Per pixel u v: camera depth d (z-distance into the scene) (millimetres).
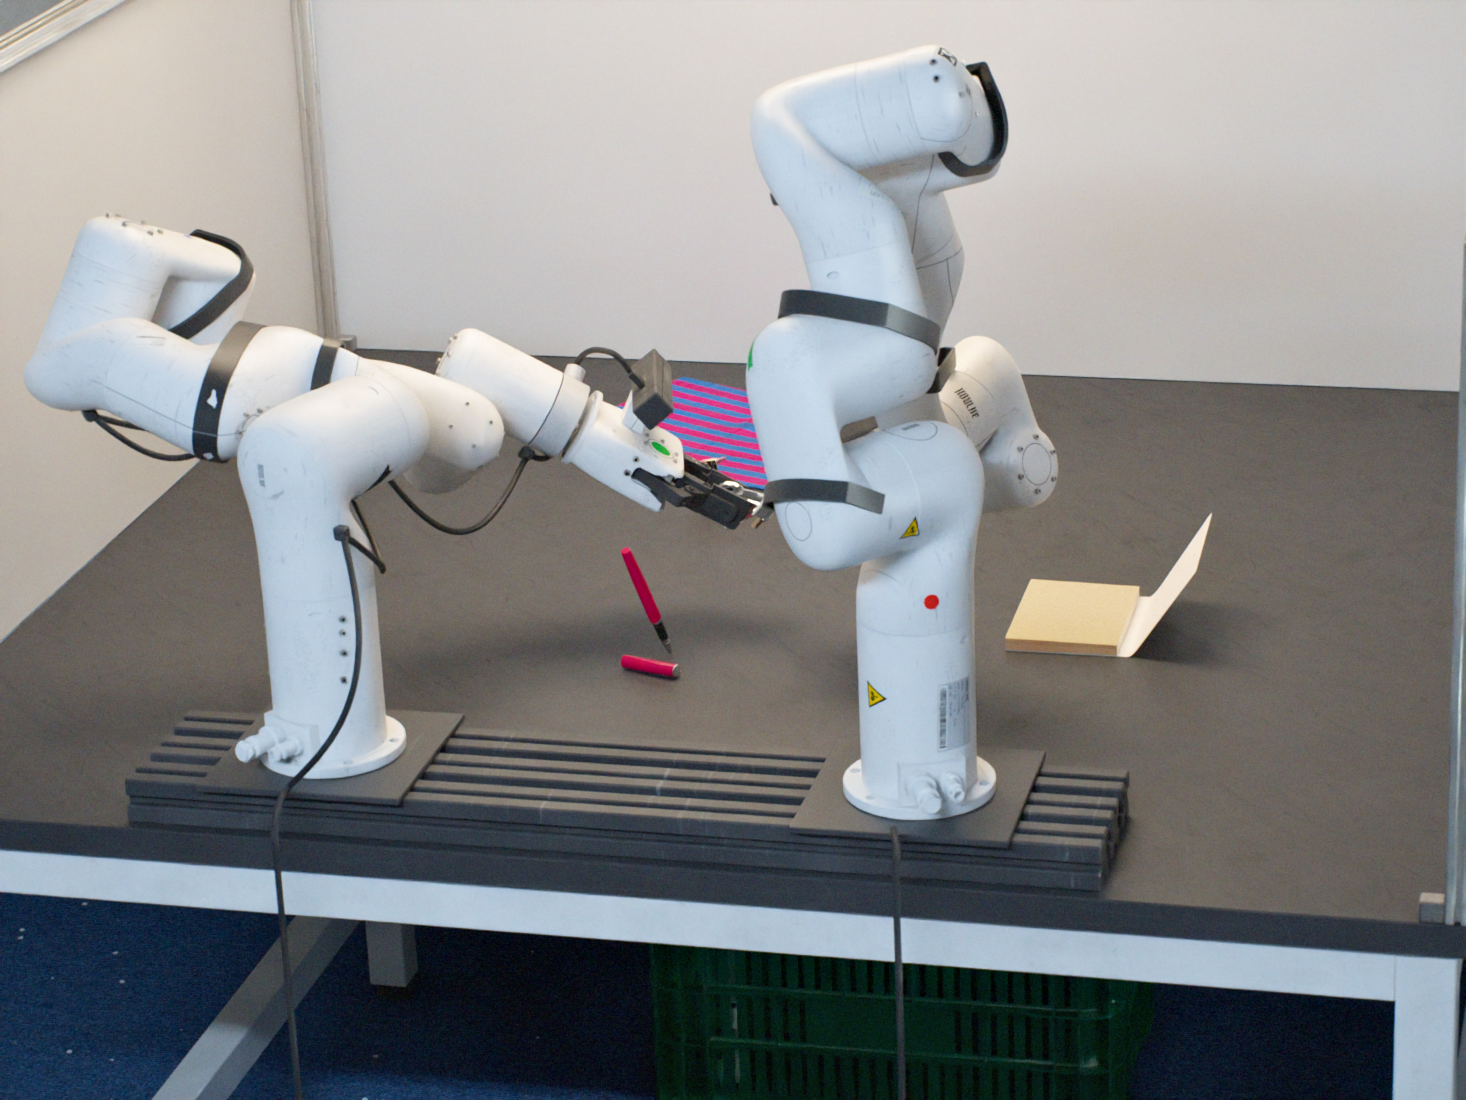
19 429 3637
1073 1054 4256
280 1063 4539
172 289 3371
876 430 3396
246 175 4172
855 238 2948
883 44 4141
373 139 4331
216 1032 4147
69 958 4823
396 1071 4508
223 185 4109
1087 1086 4270
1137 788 3200
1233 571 3655
